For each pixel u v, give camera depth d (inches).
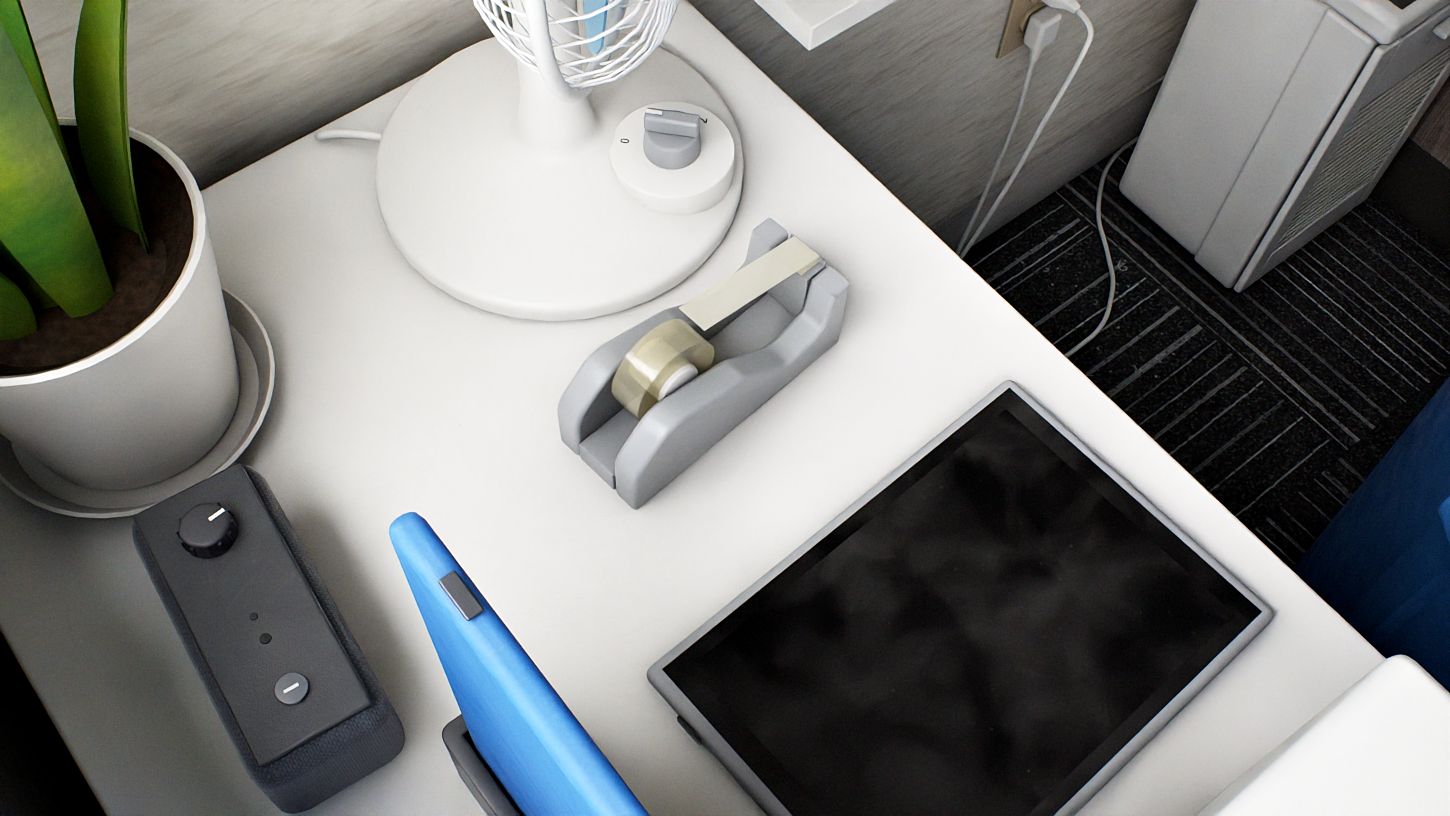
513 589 27.38
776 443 29.12
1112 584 27.18
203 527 24.40
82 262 23.81
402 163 31.59
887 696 25.97
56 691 26.17
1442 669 41.05
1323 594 49.79
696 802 25.42
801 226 31.91
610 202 30.66
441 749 25.79
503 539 27.91
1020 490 28.15
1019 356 30.31
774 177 32.60
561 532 28.01
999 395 29.25
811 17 32.43
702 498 28.45
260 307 30.50
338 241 31.41
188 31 29.77
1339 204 65.39
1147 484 28.84
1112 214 68.22
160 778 25.42
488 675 16.07
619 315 30.60
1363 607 44.41
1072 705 25.96
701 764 25.77
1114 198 68.71
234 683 23.48
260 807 25.20
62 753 34.89
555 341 30.23
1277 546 59.61
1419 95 60.68
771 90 33.92
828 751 25.43
